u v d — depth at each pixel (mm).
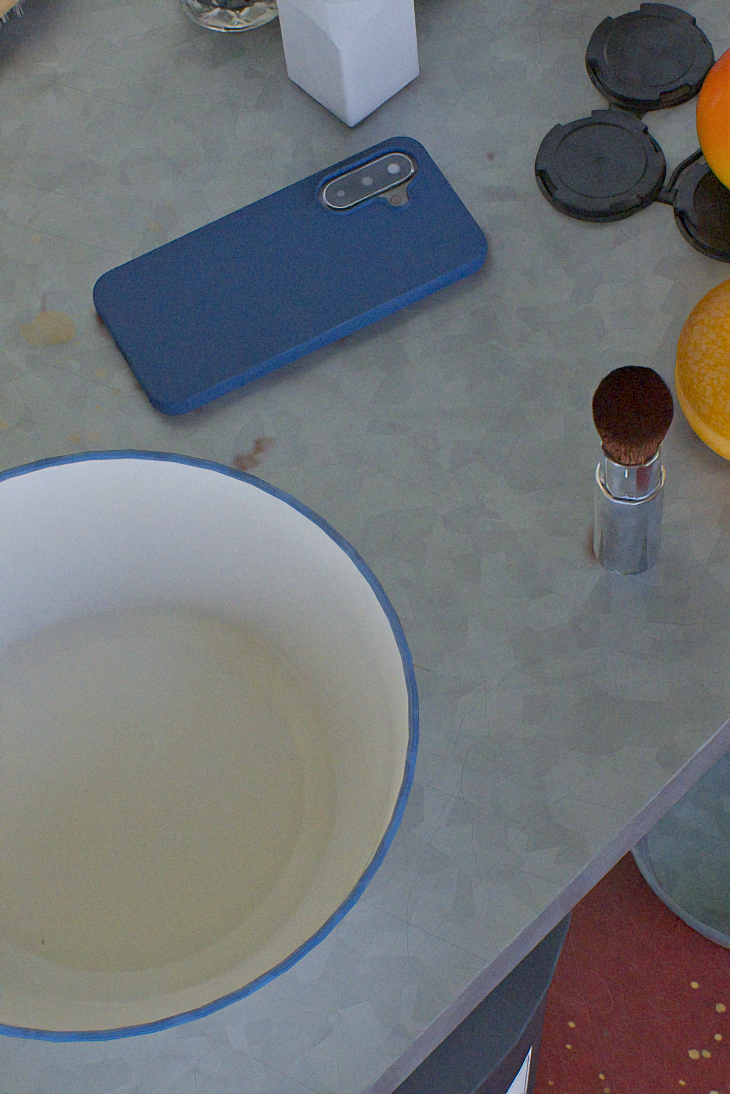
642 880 1904
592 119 1143
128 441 1086
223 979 956
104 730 1016
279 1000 962
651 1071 1833
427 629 1033
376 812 961
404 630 1034
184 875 983
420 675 1023
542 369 1090
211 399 1090
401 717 952
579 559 1044
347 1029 955
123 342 1098
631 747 1002
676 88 1149
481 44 1177
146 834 993
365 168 1134
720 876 1896
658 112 1152
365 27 1109
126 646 1033
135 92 1178
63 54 1192
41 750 1013
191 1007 937
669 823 1919
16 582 1027
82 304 1122
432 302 1110
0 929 978
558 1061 1841
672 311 1099
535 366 1091
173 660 1029
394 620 951
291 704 1015
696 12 1178
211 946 969
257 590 1020
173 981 962
